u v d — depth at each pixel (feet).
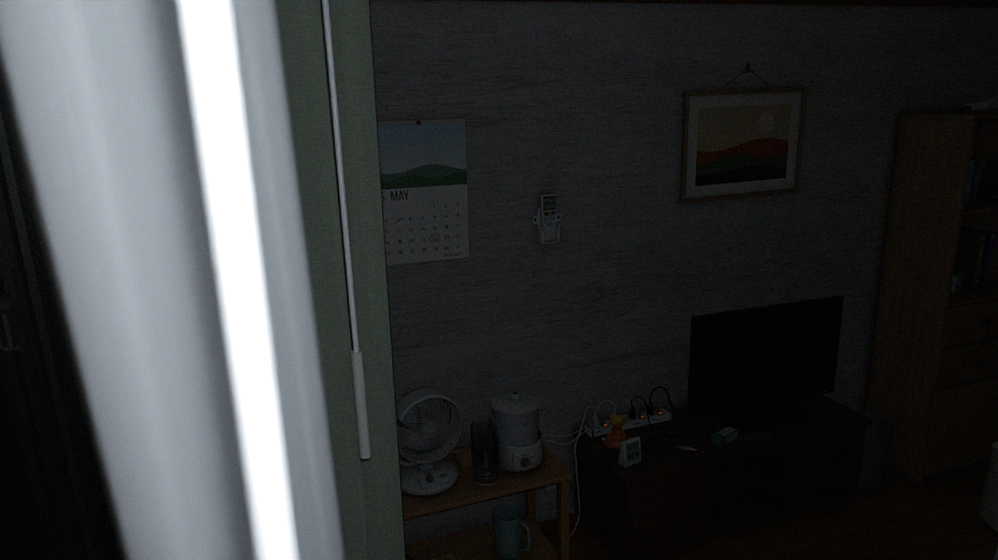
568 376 8.420
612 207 8.080
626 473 7.610
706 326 8.144
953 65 9.412
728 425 8.593
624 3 7.534
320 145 2.616
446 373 7.836
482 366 7.975
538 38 7.289
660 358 8.845
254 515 0.406
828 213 9.255
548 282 8.018
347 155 2.862
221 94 0.343
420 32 6.854
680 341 8.893
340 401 2.858
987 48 9.556
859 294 9.811
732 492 8.220
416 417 7.118
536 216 7.757
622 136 7.907
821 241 9.329
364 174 2.924
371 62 2.864
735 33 8.106
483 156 7.384
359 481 2.952
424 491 7.080
